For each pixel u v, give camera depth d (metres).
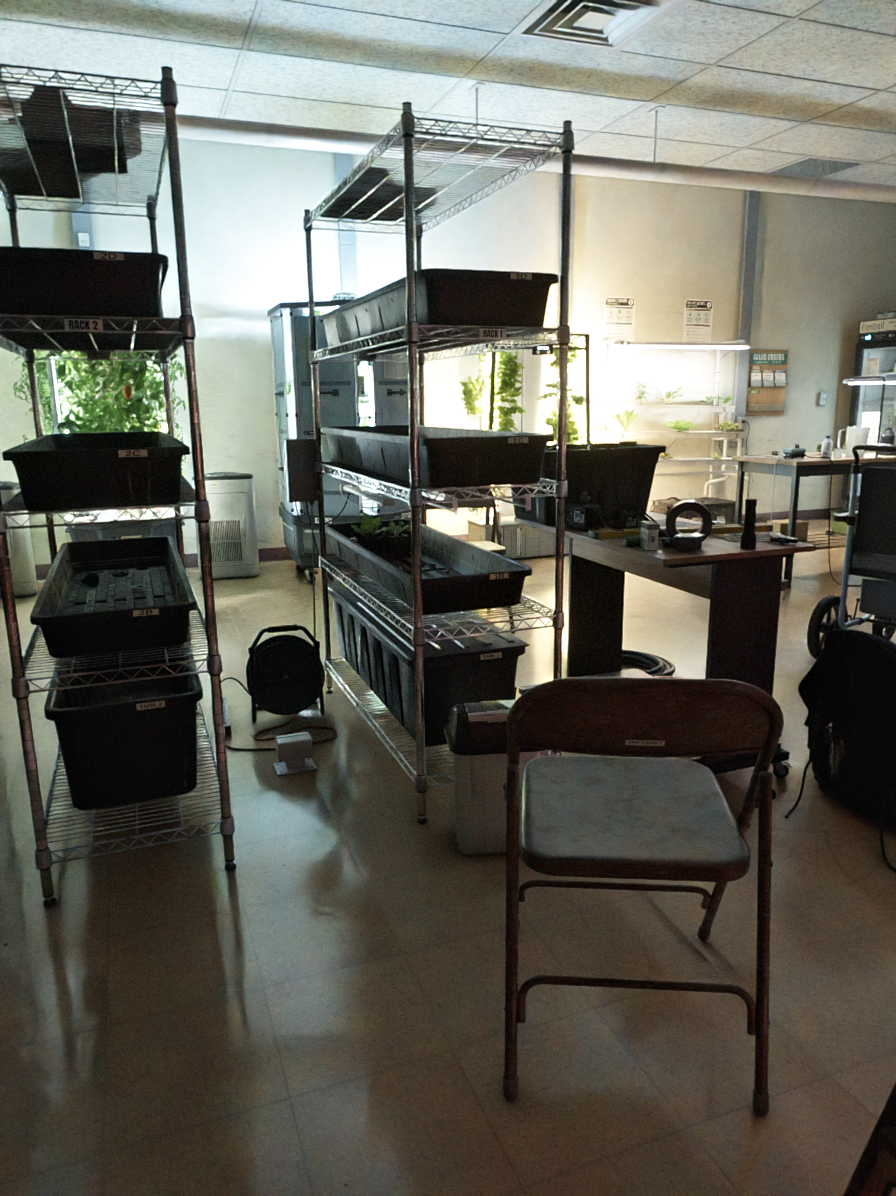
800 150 6.185
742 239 7.343
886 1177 1.083
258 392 6.176
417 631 2.280
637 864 1.413
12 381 5.604
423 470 2.276
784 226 7.466
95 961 1.838
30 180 2.527
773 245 7.467
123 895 2.083
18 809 2.535
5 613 1.874
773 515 8.094
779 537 2.500
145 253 1.811
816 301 7.755
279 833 2.374
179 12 3.882
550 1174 1.319
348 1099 1.465
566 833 1.509
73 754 2.152
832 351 7.939
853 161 6.483
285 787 2.657
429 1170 1.328
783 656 3.932
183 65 4.489
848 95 5.064
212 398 6.072
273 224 5.972
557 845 1.468
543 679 3.652
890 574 3.621
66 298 1.801
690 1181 1.304
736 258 7.361
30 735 1.947
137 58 4.390
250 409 6.181
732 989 1.417
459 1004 1.693
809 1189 1.288
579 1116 1.425
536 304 2.212
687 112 5.329
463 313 2.151
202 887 2.114
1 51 4.282
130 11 3.866
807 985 1.734
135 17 3.927
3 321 1.755
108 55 4.348
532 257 6.701
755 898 2.038
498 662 2.583
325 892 2.085
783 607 4.845
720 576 2.418
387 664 2.794
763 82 4.837
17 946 1.892
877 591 3.704
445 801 2.551
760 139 5.909
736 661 2.505
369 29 4.084
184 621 2.152
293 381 5.266
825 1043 1.578
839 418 8.136
